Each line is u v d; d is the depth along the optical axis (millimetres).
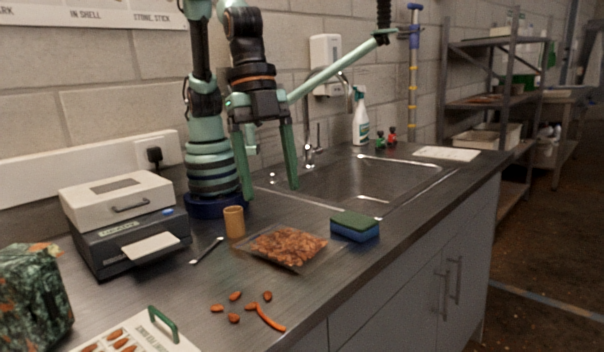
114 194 694
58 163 809
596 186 3285
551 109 3124
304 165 1285
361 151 1478
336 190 1353
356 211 864
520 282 1993
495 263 2193
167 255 726
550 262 2160
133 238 661
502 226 2659
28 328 468
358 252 680
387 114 1950
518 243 2404
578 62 6419
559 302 1810
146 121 991
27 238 832
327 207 912
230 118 480
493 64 3159
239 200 914
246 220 870
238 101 461
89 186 763
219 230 825
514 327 1669
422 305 968
